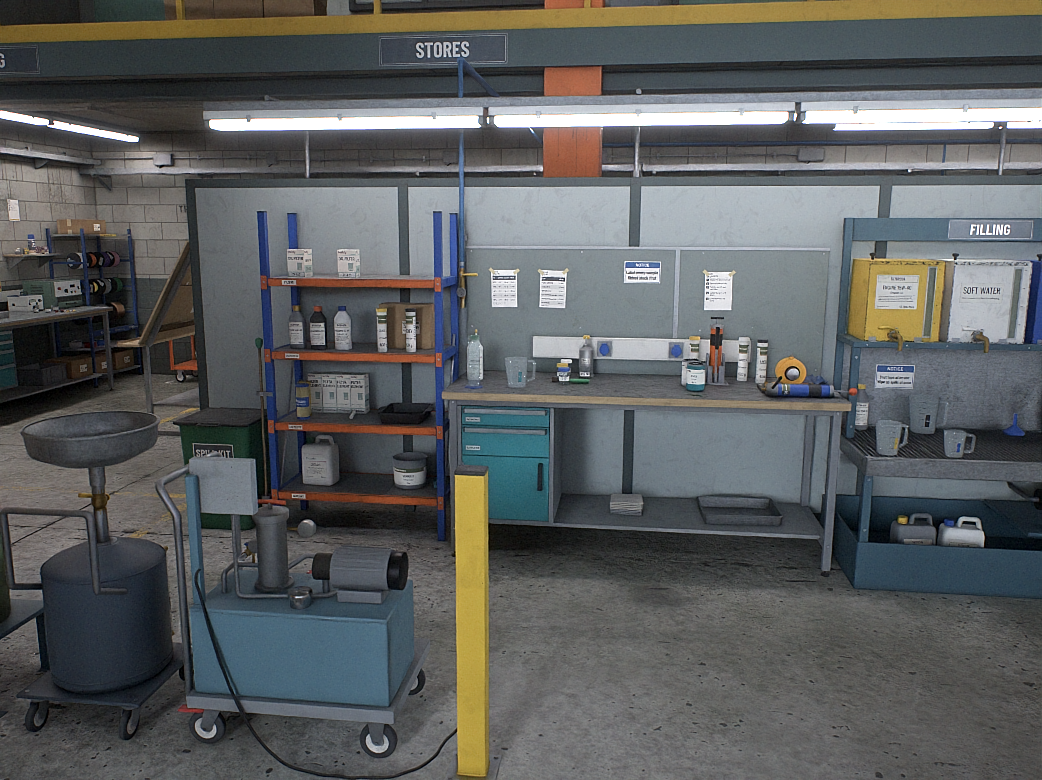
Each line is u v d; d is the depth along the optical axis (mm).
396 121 4294
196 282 5147
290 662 2734
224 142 9631
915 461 3977
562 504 4825
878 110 3991
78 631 2843
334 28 5990
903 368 4630
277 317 5124
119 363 9844
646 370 4850
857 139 8755
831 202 4595
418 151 9364
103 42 6204
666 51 5712
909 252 4589
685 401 4168
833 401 4104
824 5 5553
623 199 4735
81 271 9739
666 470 4981
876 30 5521
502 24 5837
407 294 4990
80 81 6444
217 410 5097
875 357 4639
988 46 5453
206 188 5037
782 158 8883
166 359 10203
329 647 2706
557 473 4614
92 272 9938
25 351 8871
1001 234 4461
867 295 4280
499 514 4437
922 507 4770
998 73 5692
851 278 4652
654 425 4942
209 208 5057
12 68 6325
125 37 6196
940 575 4058
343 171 9195
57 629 2863
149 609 2954
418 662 3009
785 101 4066
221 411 5069
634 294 4782
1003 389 4582
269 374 4693
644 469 4997
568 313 4850
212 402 5280
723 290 4713
